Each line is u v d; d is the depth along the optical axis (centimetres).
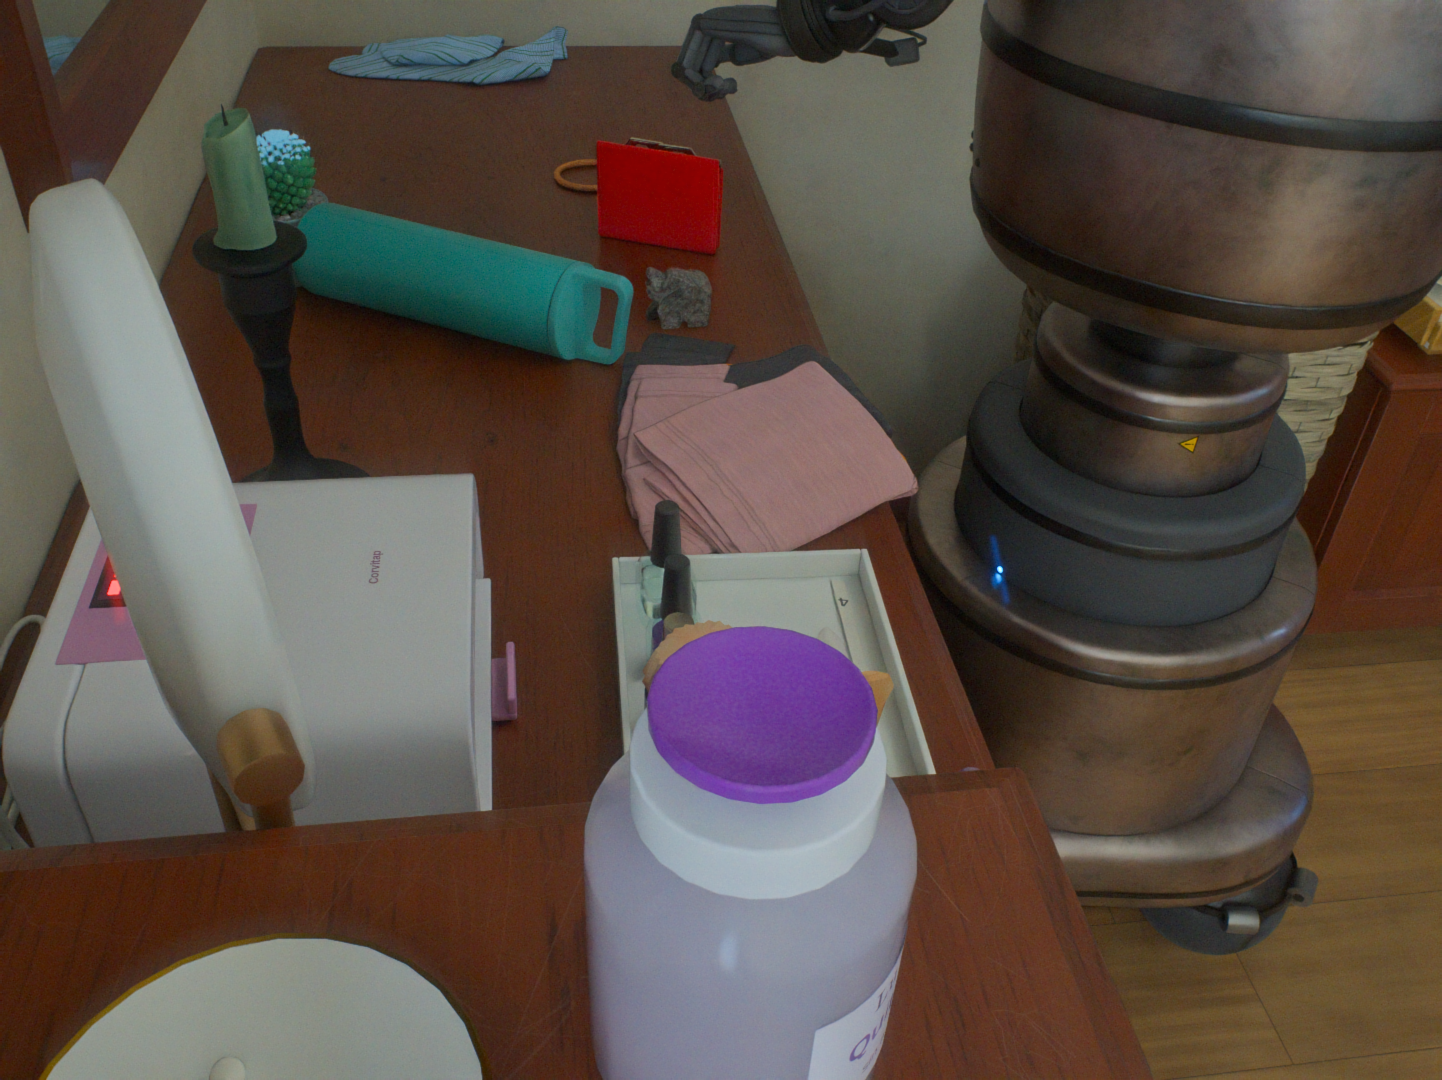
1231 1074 136.2
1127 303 97.3
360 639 58.6
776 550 78.4
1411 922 152.3
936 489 130.9
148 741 54.1
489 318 93.9
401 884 30.7
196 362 93.9
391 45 147.6
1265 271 91.1
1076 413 112.2
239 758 30.3
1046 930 30.4
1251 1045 138.9
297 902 30.2
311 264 97.7
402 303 96.4
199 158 120.8
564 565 77.7
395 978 27.3
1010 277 185.4
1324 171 85.7
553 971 29.0
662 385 89.9
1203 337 96.9
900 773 65.4
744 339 100.0
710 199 107.9
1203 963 146.6
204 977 27.1
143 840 31.9
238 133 65.4
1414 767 171.7
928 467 134.3
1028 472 114.6
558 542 79.4
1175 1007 142.1
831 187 173.0
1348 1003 143.4
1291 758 136.4
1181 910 139.3
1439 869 158.6
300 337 97.3
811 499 81.2
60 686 55.4
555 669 70.8
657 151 106.7
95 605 59.3
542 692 69.4
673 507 69.5
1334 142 84.2
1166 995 143.2
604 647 72.3
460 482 68.5
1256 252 90.3
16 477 74.4
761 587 76.3
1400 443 159.8
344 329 98.5
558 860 31.4
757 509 80.0
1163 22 84.5
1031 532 115.6
